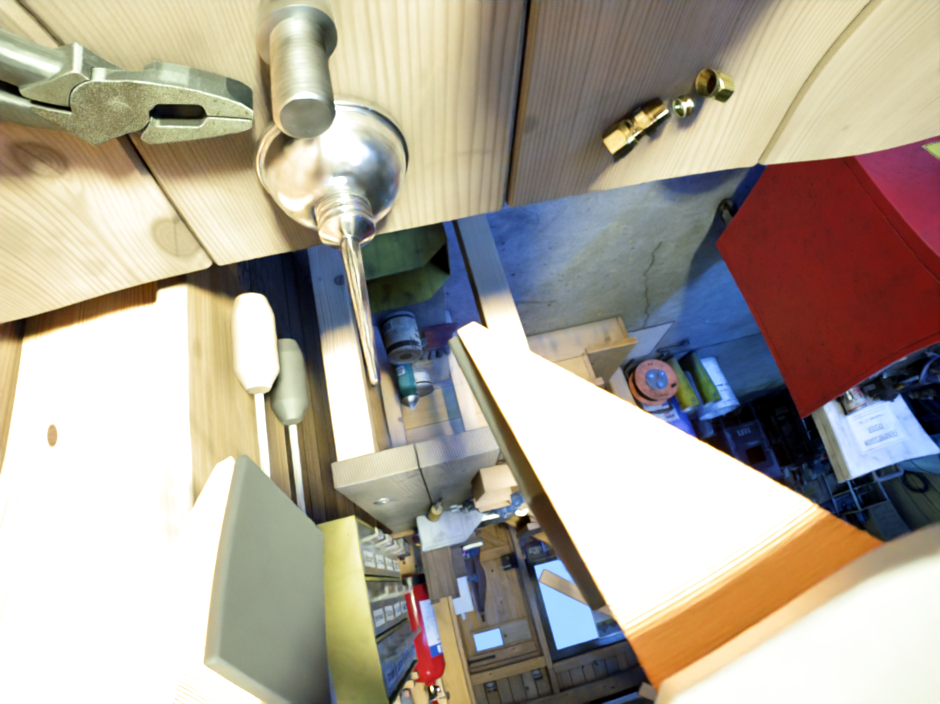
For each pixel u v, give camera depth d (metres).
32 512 0.299
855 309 1.341
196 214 0.270
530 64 0.237
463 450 0.783
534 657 5.586
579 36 0.227
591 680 5.536
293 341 0.464
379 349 2.160
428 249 1.156
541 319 2.554
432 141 0.265
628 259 2.215
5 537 0.293
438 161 0.279
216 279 0.397
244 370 0.359
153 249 0.284
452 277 2.004
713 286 2.695
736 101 0.284
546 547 5.508
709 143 0.316
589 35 0.227
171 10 0.170
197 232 0.282
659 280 2.475
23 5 0.168
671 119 0.290
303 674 0.055
